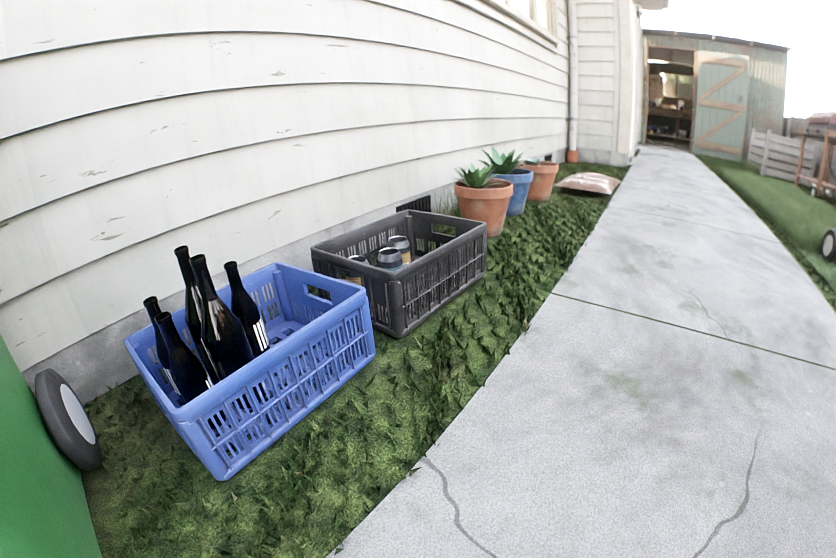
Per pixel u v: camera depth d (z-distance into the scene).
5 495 0.156
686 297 0.848
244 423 0.465
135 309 0.650
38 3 0.303
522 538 0.365
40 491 0.223
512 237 1.350
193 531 0.366
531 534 0.369
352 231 0.971
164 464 0.466
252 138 0.802
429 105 1.352
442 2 1.246
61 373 0.512
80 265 0.528
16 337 0.423
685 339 0.685
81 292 0.543
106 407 0.569
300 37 0.824
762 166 3.364
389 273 0.709
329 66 0.925
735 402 0.489
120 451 0.473
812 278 0.864
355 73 1.008
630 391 0.575
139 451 0.482
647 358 0.649
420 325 0.842
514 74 1.951
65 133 0.446
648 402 0.542
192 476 0.454
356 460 0.504
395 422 0.575
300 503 0.431
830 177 2.628
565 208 1.707
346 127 1.040
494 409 0.581
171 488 0.426
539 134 2.483
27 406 0.301
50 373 0.388
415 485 0.456
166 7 0.516
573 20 2.580
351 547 0.368
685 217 1.540
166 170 0.654
